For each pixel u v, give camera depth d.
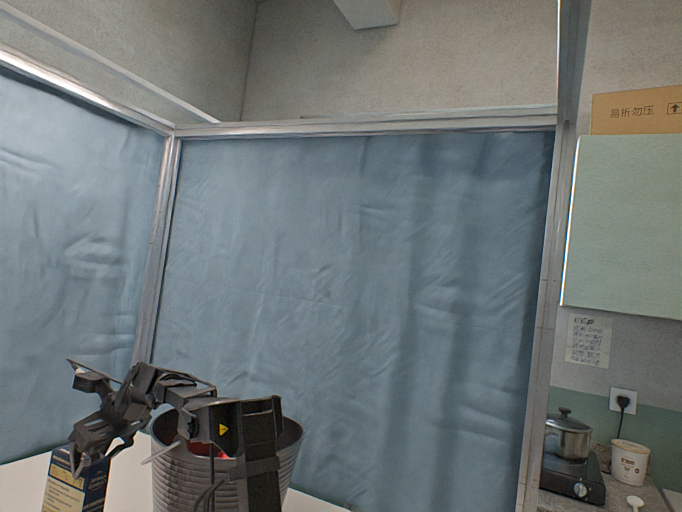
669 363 1.601
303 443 1.230
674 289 1.356
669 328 1.611
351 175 1.245
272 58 2.504
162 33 2.027
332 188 1.268
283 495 0.946
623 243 1.424
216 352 1.398
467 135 1.116
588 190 1.481
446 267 1.106
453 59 2.055
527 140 1.053
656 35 1.720
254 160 1.392
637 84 1.731
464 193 1.102
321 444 1.202
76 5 1.673
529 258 1.024
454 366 1.073
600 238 1.453
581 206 1.485
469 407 1.058
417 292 1.138
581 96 1.811
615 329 1.681
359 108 2.238
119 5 1.827
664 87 1.443
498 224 1.067
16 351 1.156
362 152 1.237
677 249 1.362
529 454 0.945
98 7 1.749
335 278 1.236
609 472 1.544
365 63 2.249
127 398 0.759
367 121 1.178
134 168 1.416
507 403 1.011
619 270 1.421
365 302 1.200
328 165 1.286
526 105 1.907
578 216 1.486
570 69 0.762
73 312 1.296
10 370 1.146
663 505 1.341
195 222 1.483
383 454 1.114
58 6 1.616
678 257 1.359
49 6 1.589
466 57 2.030
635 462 1.467
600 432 1.667
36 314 1.195
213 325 1.414
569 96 0.860
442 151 1.151
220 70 2.376
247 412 0.524
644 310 1.382
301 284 1.293
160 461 0.862
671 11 1.707
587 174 1.487
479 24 2.020
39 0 1.558
